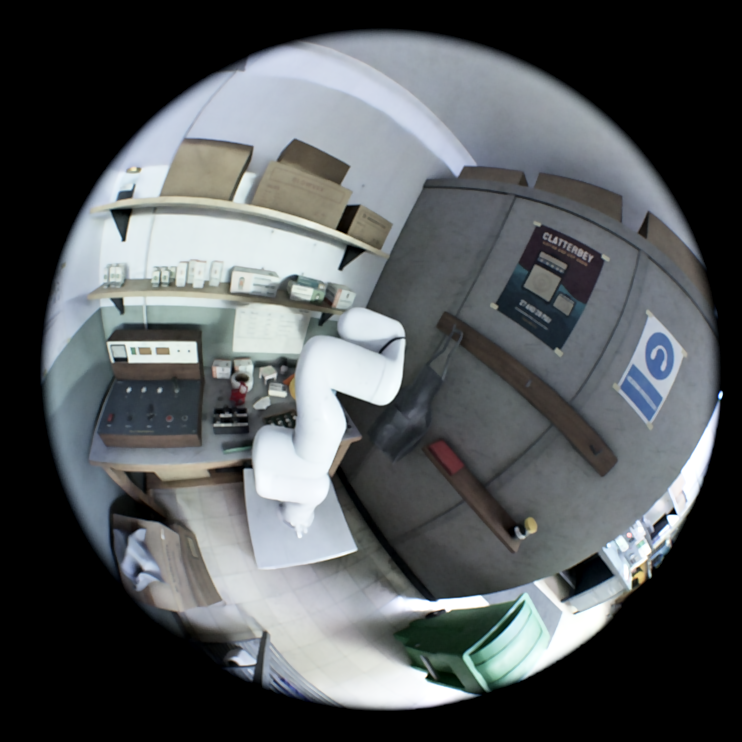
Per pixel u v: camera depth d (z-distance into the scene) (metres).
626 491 0.205
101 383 0.261
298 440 0.296
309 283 0.799
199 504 0.732
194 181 0.224
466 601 0.725
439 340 0.832
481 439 0.687
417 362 0.932
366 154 0.585
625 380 0.286
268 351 1.022
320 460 0.308
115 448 0.213
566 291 0.435
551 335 0.494
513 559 0.470
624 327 0.280
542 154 0.371
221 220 0.485
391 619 0.570
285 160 0.354
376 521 1.160
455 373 0.784
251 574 0.563
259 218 0.583
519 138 0.362
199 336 0.590
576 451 0.406
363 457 1.240
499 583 0.467
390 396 0.319
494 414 0.655
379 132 0.505
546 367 0.513
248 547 0.707
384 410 1.009
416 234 0.909
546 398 0.493
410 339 0.963
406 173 0.742
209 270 0.584
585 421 0.396
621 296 0.275
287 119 0.292
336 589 0.702
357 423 1.297
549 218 0.418
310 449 0.292
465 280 0.724
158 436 0.364
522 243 0.528
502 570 0.486
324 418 0.275
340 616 0.529
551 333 0.494
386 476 1.087
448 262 0.785
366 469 1.231
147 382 0.447
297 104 0.241
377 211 0.846
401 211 0.906
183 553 0.310
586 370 0.403
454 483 0.622
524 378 0.554
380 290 1.126
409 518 0.941
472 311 0.720
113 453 0.195
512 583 0.419
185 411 0.501
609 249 0.268
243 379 0.887
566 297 0.439
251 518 0.416
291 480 0.343
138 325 0.437
